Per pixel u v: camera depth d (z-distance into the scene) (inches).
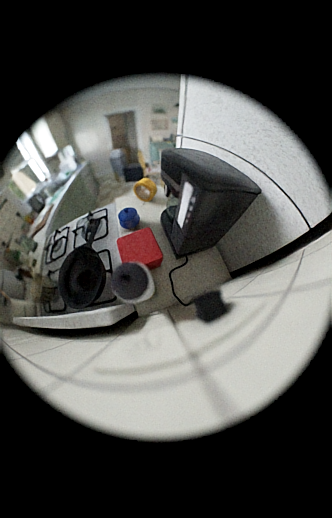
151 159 95.52
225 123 3.10
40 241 15.98
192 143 9.14
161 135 69.82
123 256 10.23
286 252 5.79
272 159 2.29
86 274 11.91
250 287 4.90
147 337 3.88
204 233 8.67
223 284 11.87
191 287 12.39
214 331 2.44
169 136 72.36
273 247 5.82
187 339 2.67
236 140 3.88
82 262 12.62
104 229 17.07
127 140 89.56
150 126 55.66
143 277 4.89
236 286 7.27
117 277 4.60
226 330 2.14
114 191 77.58
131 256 10.22
